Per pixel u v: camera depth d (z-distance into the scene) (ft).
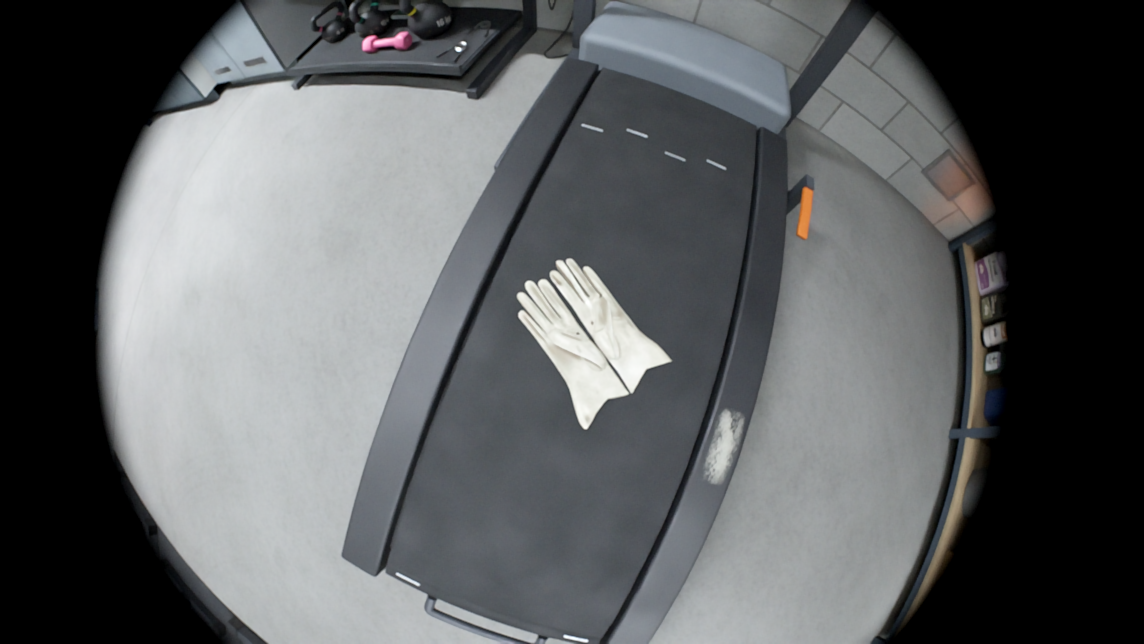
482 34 2.886
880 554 2.154
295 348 2.594
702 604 2.184
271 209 2.890
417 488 1.940
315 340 2.610
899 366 2.591
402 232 2.803
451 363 2.098
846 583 2.118
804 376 2.578
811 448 2.450
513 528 1.902
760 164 2.397
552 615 1.773
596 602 1.795
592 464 1.985
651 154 2.413
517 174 2.315
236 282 2.722
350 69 2.869
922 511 2.214
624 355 2.089
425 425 1.999
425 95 3.158
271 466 2.371
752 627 2.094
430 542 1.869
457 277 2.162
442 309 2.121
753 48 2.630
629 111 2.506
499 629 2.147
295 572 2.159
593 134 2.443
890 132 2.428
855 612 2.004
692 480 1.924
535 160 2.341
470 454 1.991
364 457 2.429
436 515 1.908
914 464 2.356
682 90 2.618
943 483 2.263
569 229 2.273
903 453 2.393
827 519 2.301
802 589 2.153
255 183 2.980
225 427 2.418
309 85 3.328
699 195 2.346
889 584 2.035
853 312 2.703
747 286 2.170
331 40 2.924
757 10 2.125
